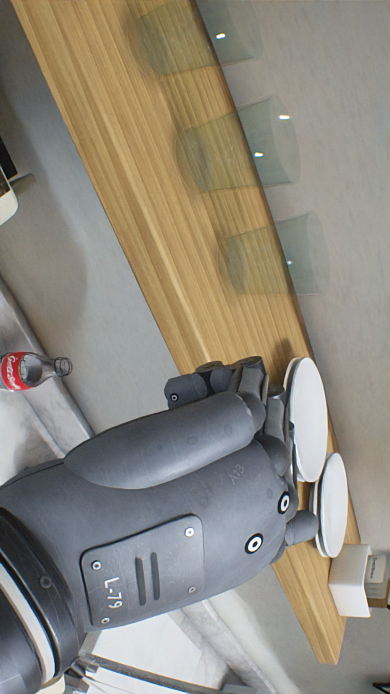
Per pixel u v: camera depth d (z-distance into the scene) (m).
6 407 0.769
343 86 0.412
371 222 0.483
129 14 0.297
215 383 0.220
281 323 0.501
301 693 1.429
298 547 0.500
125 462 0.152
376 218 0.479
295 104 0.436
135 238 0.314
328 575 0.601
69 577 0.139
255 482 0.171
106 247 0.602
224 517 0.164
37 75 0.488
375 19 0.365
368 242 0.497
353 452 0.682
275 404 0.217
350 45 0.386
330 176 0.468
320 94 0.423
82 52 0.252
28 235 0.627
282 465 0.181
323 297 0.553
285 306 0.518
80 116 0.273
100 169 0.291
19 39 0.466
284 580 0.516
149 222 0.304
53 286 0.667
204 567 0.163
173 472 0.158
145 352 0.688
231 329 0.394
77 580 0.140
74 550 0.139
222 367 0.220
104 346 0.706
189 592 0.164
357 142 0.439
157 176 0.315
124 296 0.640
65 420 0.807
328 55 0.398
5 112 0.527
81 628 0.133
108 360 0.721
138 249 0.318
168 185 0.326
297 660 1.231
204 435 0.163
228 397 0.172
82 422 0.806
